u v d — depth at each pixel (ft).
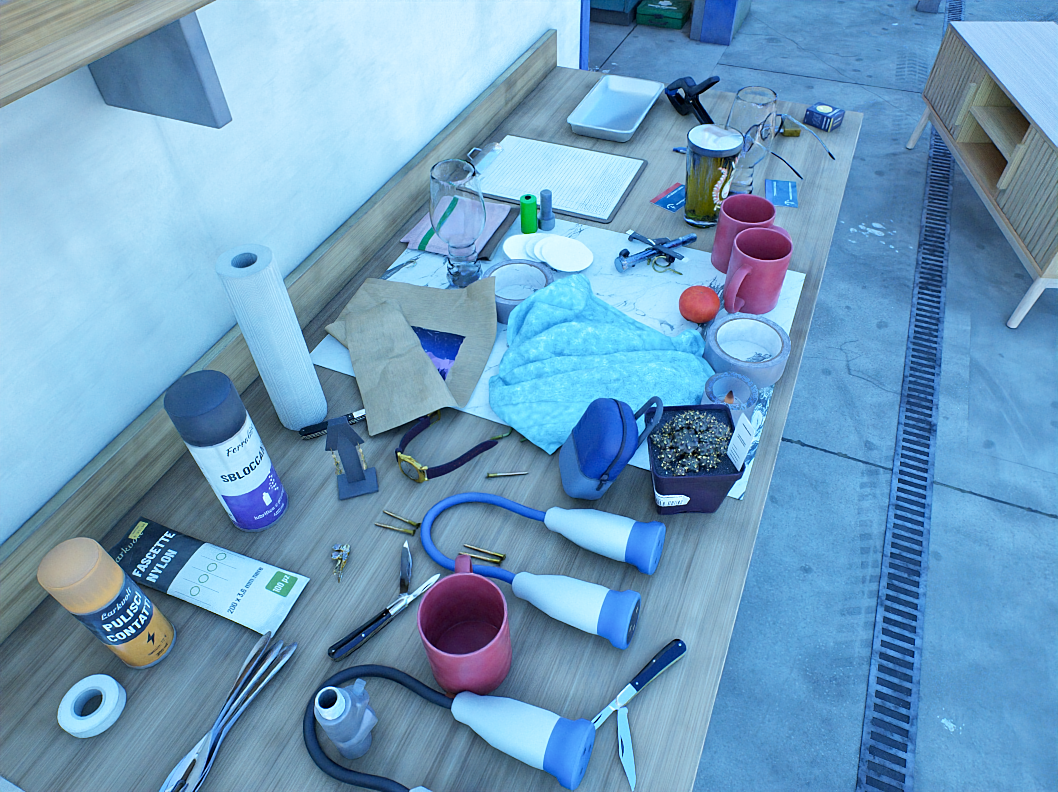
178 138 2.553
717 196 3.759
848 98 11.094
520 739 2.006
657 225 3.962
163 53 2.007
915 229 8.681
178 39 1.949
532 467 2.838
